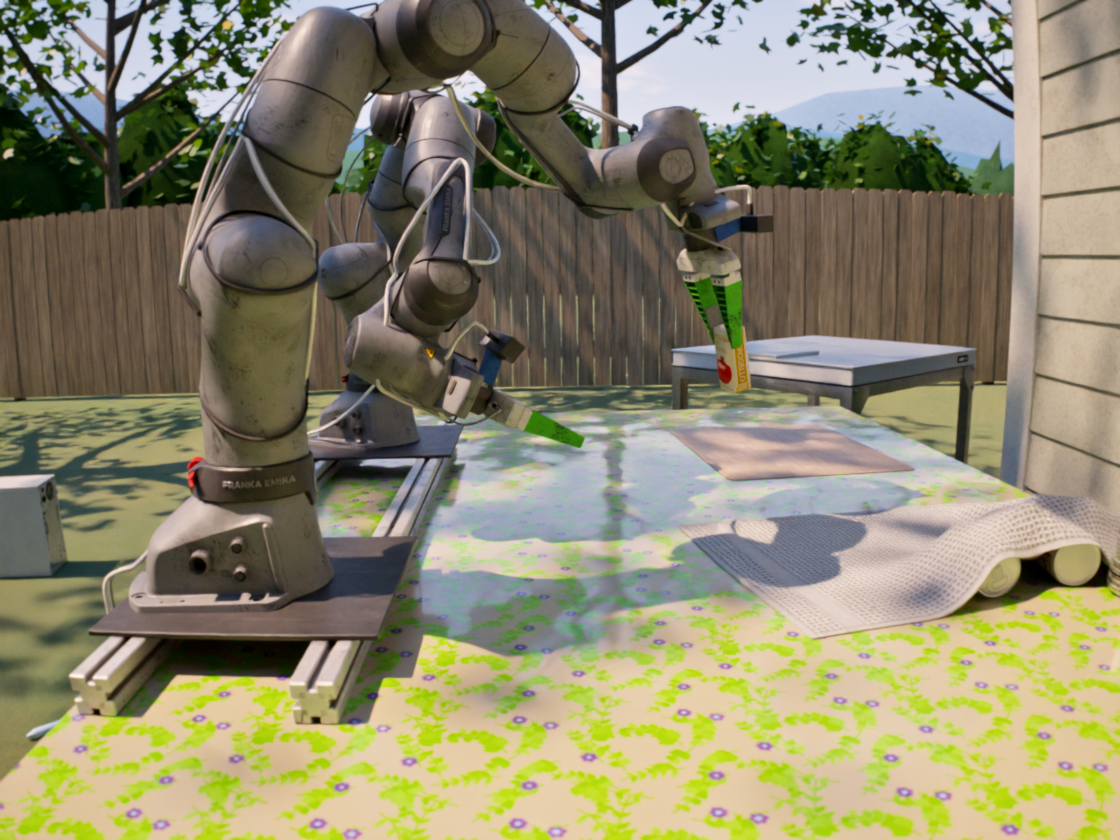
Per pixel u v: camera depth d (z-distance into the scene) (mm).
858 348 2929
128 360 7307
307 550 846
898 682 718
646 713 688
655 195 1109
